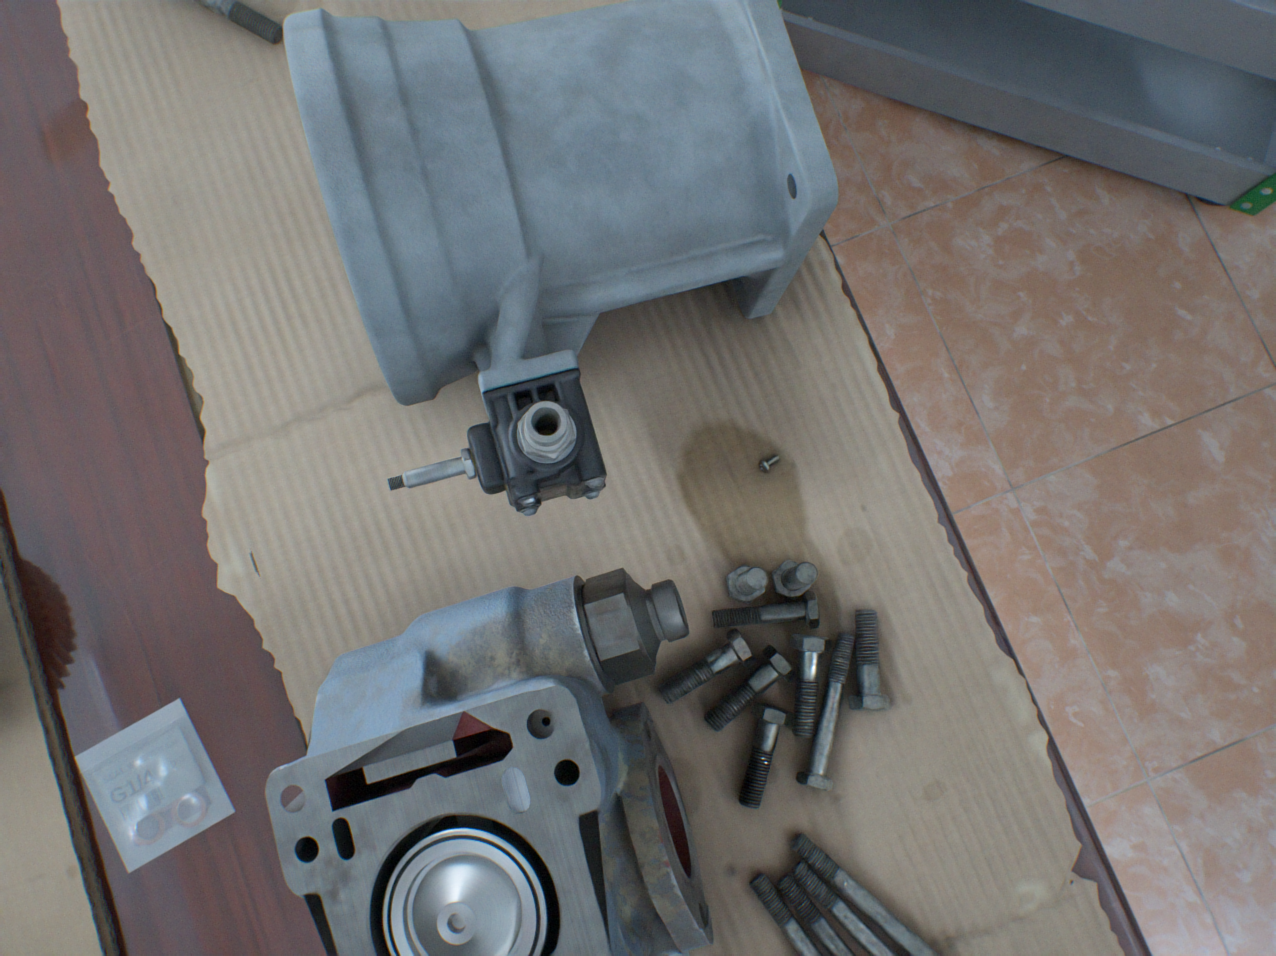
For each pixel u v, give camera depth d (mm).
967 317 1357
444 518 551
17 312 573
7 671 530
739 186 448
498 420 432
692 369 566
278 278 573
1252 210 1291
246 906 523
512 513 552
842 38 1246
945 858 525
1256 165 1222
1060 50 1338
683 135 434
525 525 551
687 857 497
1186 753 1267
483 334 455
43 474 558
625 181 434
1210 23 1028
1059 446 1329
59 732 536
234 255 575
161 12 599
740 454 558
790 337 569
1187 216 1381
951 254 1371
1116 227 1378
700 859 524
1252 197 1266
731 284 574
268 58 594
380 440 558
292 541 549
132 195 580
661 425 560
